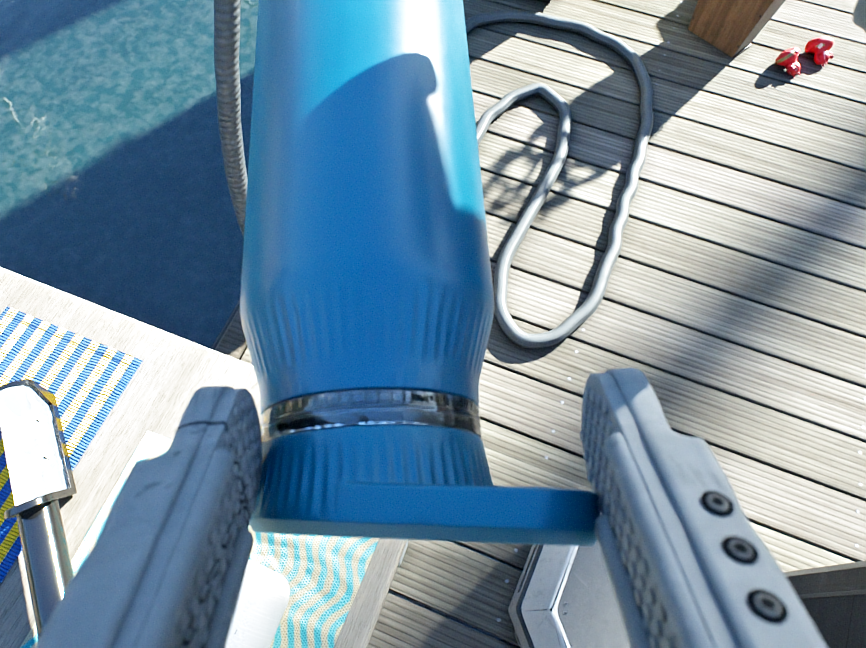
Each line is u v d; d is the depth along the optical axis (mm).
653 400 124
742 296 1722
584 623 1120
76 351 692
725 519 97
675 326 1673
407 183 159
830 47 2108
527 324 1667
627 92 2057
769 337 1664
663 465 107
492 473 1487
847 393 1597
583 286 1723
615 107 2026
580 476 1488
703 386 1598
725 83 2086
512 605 1265
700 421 1556
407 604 1356
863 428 1556
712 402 1579
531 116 2001
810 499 1476
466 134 183
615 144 1955
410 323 149
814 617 842
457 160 173
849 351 1650
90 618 87
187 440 120
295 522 134
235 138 1073
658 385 1596
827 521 1454
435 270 153
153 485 109
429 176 163
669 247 1786
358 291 148
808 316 1695
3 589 585
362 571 598
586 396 140
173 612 91
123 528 102
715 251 1784
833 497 1479
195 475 112
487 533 126
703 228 1819
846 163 1940
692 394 1587
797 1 2282
